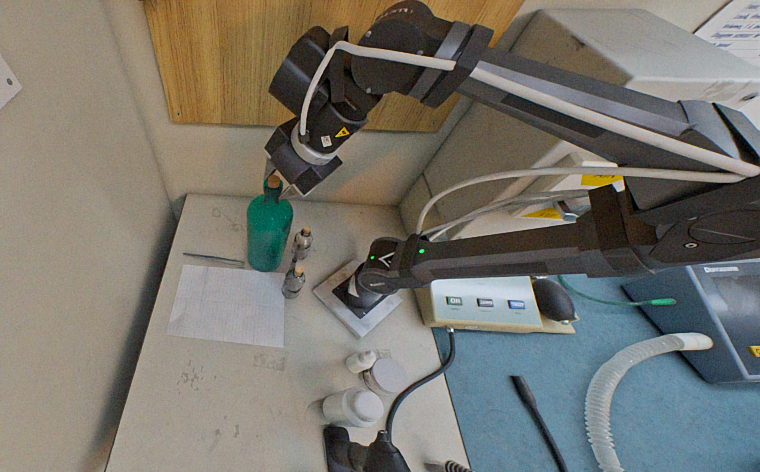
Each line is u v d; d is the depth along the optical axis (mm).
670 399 455
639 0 354
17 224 304
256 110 522
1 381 301
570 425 440
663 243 215
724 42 374
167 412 471
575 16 349
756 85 259
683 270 479
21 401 330
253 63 454
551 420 445
